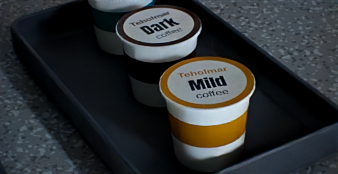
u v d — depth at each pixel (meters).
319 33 0.509
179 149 0.396
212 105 0.371
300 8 0.537
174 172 0.399
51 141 0.431
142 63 0.427
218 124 0.378
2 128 0.442
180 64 0.401
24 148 0.427
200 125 0.378
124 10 0.470
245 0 0.549
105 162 0.405
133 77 0.439
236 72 0.393
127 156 0.411
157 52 0.420
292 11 0.534
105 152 0.400
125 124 0.433
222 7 0.543
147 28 0.431
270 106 0.441
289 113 0.435
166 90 0.383
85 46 0.501
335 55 0.488
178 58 0.425
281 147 0.383
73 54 0.494
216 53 0.488
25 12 0.549
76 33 0.515
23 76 0.484
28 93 0.469
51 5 0.556
